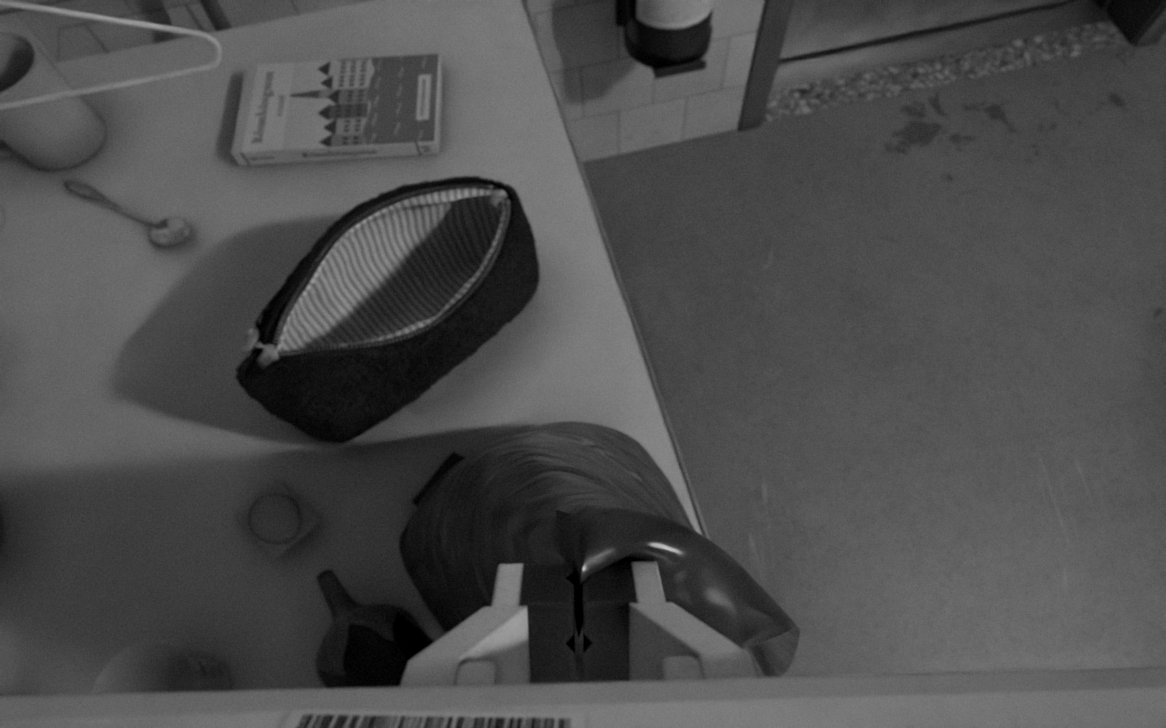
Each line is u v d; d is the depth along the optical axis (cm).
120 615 53.1
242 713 9.7
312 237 65.4
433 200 53.9
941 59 188.2
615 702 9.9
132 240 66.0
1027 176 173.1
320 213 66.4
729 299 162.7
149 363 61.0
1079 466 145.4
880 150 177.4
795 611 136.5
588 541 14.5
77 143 67.7
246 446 57.9
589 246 64.1
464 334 51.2
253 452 57.7
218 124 70.9
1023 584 137.0
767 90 170.0
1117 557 138.3
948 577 138.0
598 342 60.4
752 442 149.6
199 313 62.8
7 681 51.6
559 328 61.1
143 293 63.7
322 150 67.4
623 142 175.7
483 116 70.2
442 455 57.1
